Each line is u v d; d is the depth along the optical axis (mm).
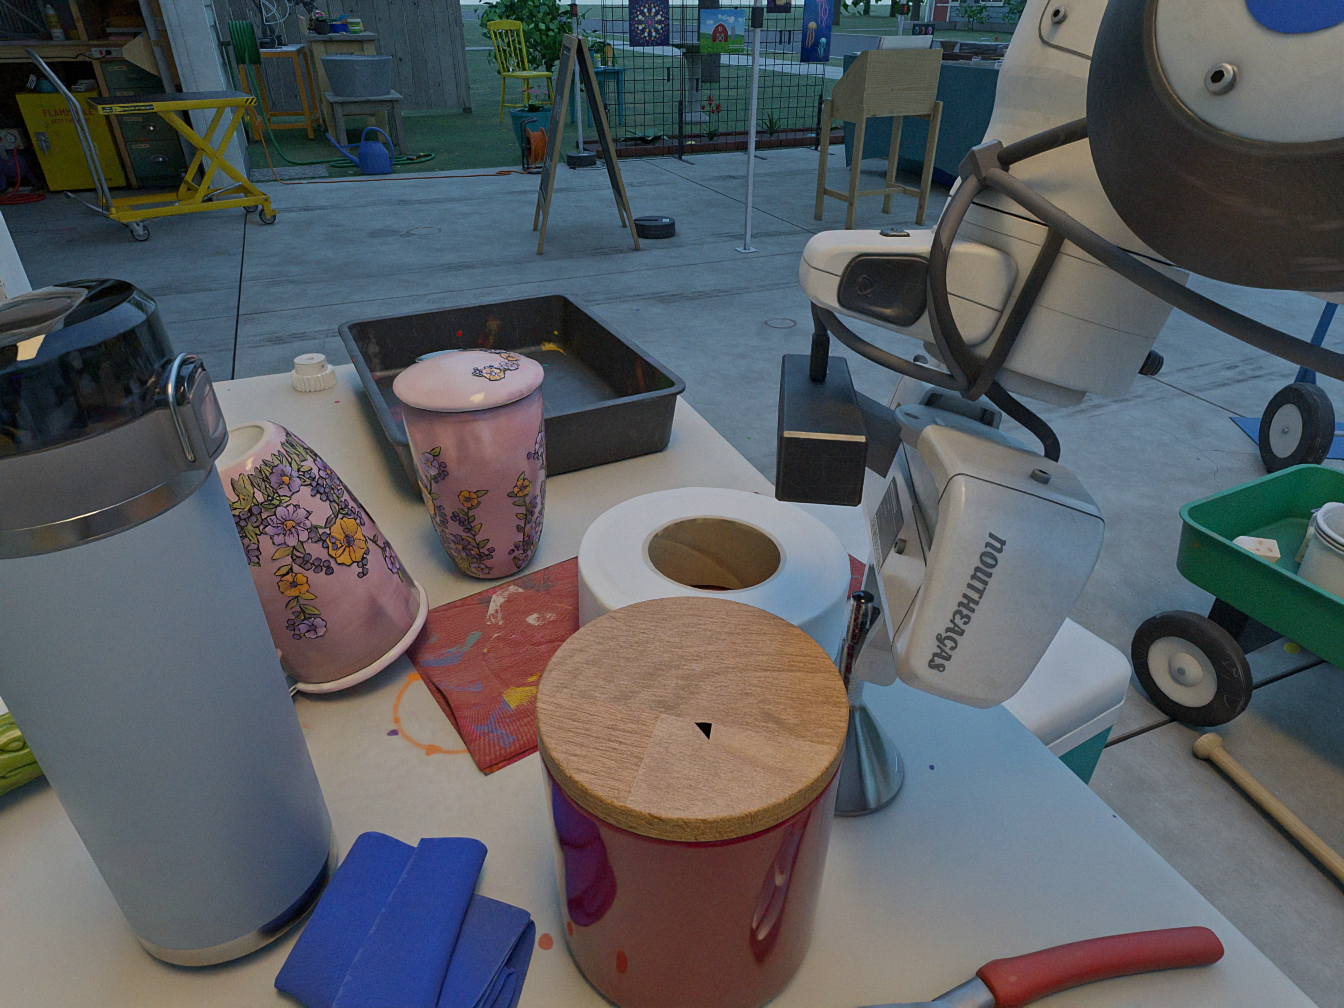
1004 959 324
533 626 512
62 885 365
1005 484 262
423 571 565
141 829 284
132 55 4752
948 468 267
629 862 265
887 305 292
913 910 356
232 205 4493
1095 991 327
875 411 333
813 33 6435
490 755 425
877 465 336
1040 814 398
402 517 624
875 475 402
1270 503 1520
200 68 4816
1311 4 145
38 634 240
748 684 297
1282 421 2173
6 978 330
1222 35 156
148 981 329
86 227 4572
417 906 333
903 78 4220
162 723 268
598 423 665
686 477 677
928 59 4222
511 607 528
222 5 7957
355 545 434
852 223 4464
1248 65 153
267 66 8317
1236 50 154
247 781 299
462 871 346
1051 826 392
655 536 499
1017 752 430
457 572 564
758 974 302
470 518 514
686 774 263
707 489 547
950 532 257
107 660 250
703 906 271
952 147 5088
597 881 280
